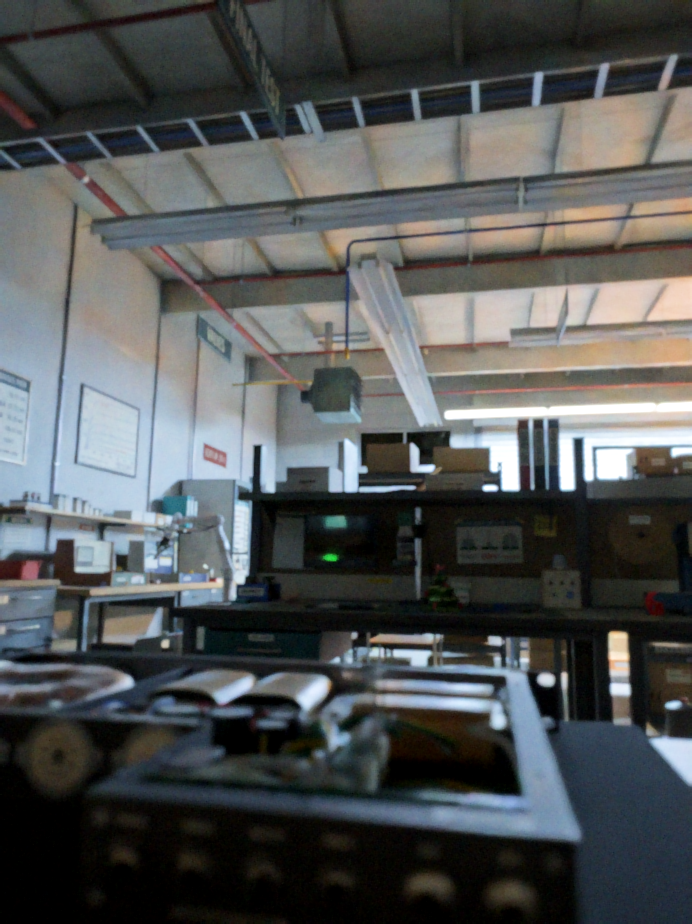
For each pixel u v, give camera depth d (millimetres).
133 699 455
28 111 4135
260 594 2794
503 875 200
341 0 3292
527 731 325
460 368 8318
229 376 8227
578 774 398
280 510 3165
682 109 4032
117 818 226
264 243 5780
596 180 3356
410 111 2933
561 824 207
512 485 9116
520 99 2845
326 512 3118
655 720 4518
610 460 8907
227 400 8149
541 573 2653
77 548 4564
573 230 5483
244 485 6923
